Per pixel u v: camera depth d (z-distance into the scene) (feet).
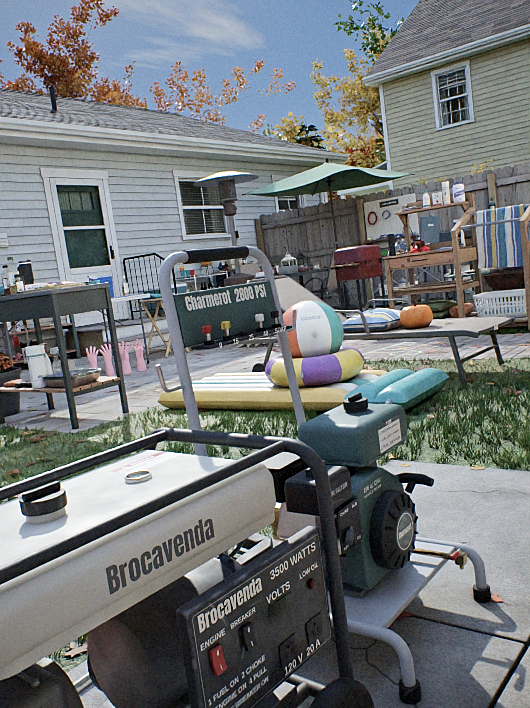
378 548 4.413
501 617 4.840
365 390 11.564
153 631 3.423
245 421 12.357
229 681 3.034
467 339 19.063
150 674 3.337
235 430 10.991
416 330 13.872
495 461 8.151
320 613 3.567
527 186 30.734
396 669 4.397
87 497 3.336
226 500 3.283
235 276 26.526
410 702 4.037
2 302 14.465
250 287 5.479
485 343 17.876
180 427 12.024
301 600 3.453
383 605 4.431
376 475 4.545
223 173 25.716
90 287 13.980
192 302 4.920
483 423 9.892
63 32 77.437
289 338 12.586
